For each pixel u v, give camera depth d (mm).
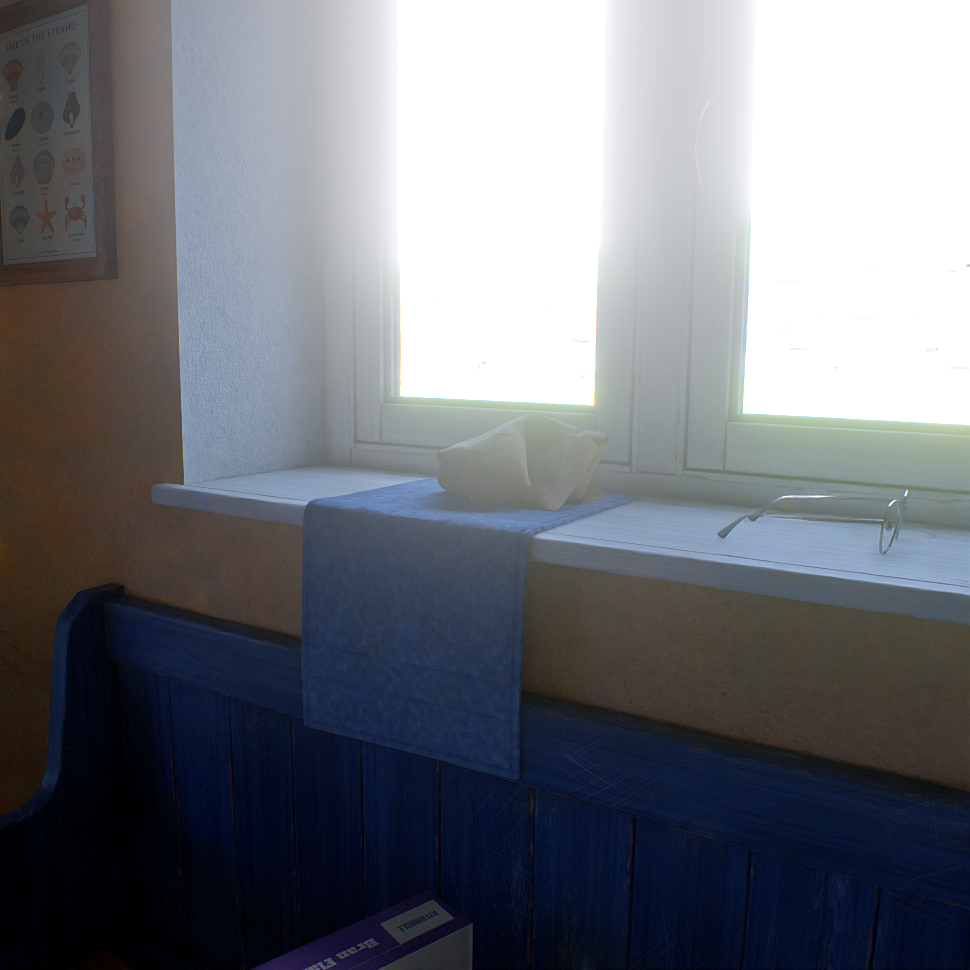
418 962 783
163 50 1048
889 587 675
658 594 805
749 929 772
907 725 706
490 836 907
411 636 906
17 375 1282
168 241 1081
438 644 889
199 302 1112
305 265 1259
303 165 1237
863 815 693
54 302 1215
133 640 1148
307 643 981
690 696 801
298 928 1080
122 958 1192
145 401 1139
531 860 885
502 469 938
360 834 1002
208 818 1141
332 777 1013
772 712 763
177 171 1065
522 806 882
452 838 934
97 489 1214
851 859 702
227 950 1157
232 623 1081
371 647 934
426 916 827
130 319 1135
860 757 729
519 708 847
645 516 936
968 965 679
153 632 1124
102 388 1182
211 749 1119
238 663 1048
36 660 1348
